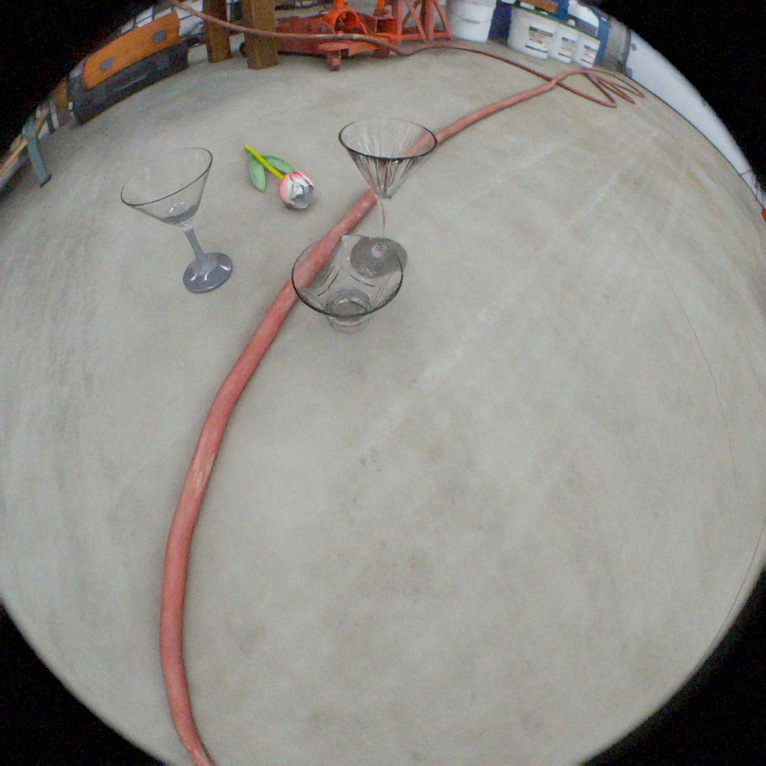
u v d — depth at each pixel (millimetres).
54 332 416
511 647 276
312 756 215
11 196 695
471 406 390
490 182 592
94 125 845
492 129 713
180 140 667
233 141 646
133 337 415
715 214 730
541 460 364
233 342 415
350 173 581
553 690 249
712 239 635
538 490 350
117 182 596
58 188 626
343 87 806
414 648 278
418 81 859
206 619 278
